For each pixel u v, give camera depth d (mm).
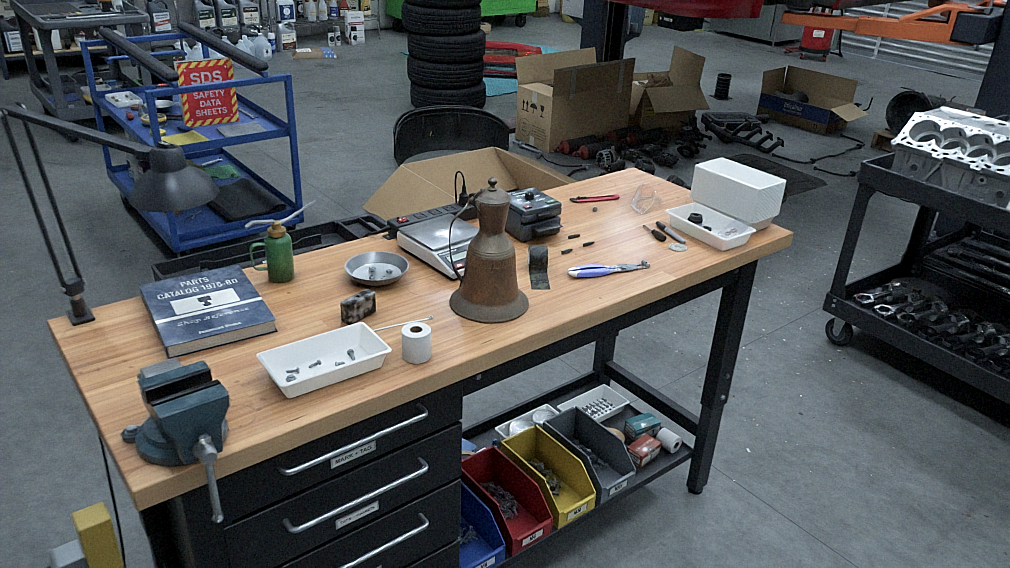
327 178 4992
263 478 1411
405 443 1607
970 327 3210
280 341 1593
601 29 6209
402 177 4504
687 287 1959
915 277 3699
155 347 1555
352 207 4599
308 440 1385
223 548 1422
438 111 5462
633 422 2544
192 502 1339
